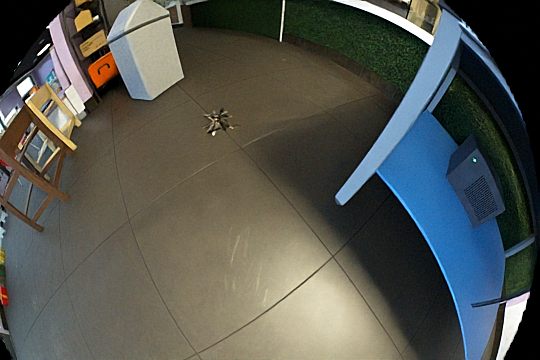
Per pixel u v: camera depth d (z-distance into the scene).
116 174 0.735
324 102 0.950
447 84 0.432
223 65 1.167
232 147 0.778
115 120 0.931
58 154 0.694
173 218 0.650
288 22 1.247
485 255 0.336
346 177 0.730
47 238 0.580
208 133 0.816
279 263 0.595
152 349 0.459
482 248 0.353
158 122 0.871
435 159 0.521
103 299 0.509
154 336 0.481
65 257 0.554
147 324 0.496
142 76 0.761
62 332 0.384
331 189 0.705
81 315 0.459
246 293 0.557
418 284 0.545
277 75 1.078
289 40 1.475
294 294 0.557
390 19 0.433
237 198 0.683
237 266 0.590
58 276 0.508
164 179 0.716
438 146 0.568
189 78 1.086
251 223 0.647
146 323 0.497
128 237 0.616
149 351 0.454
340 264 0.593
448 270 0.339
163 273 0.572
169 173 0.727
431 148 0.549
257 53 1.302
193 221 0.646
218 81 1.037
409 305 0.514
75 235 0.604
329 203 0.681
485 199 0.285
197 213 0.658
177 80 1.044
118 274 0.557
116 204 0.671
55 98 0.535
